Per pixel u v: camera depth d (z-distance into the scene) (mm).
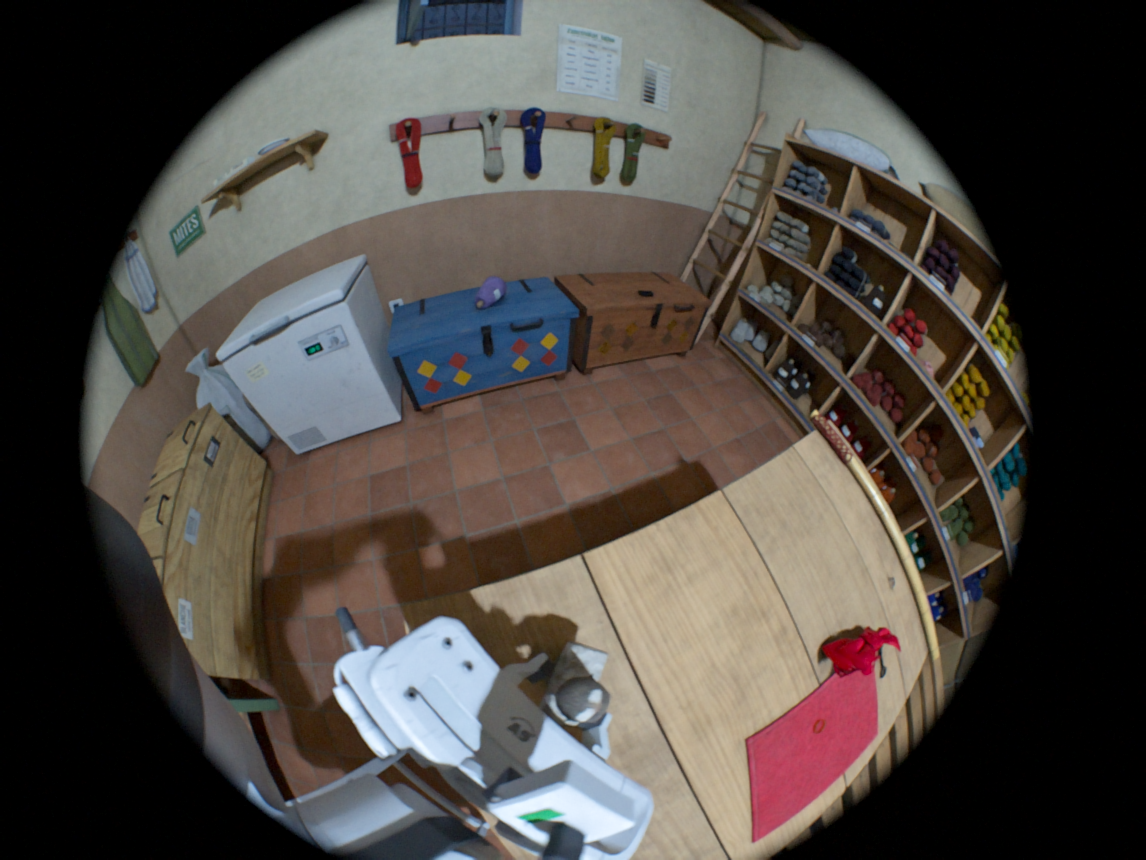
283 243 797
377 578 931
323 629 745
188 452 493
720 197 1388
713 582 265
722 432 1474
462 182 1029
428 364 1221
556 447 1371
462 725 87
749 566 273
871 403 918
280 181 535
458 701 98
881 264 685
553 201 1275
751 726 149
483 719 95
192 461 517
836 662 149
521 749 87
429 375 1270
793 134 676
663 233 1626
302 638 690
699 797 99
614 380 1683
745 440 1445
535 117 781
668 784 120
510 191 1157
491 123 791
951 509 449
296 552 924
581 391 1612
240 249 641
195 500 496
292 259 894
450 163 920
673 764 137
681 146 1073
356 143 617
